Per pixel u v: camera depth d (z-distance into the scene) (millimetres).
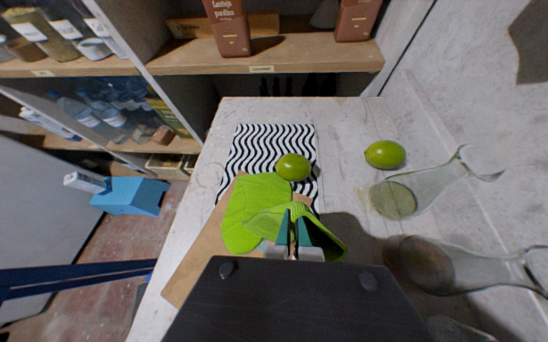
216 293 54
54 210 956
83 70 470
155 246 1102
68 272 304
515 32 187
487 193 206
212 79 839
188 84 640
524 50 179
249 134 366
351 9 375
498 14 203
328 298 50
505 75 194
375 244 237
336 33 424
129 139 921
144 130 952
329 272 59
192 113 676
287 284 55
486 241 182
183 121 640
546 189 159
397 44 352
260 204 256
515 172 181
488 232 181
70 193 1023
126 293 974
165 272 236
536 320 144
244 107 418
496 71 203
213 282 57
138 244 1116
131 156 1054
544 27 165
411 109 306
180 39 523
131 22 406
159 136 845
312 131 358
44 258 925
